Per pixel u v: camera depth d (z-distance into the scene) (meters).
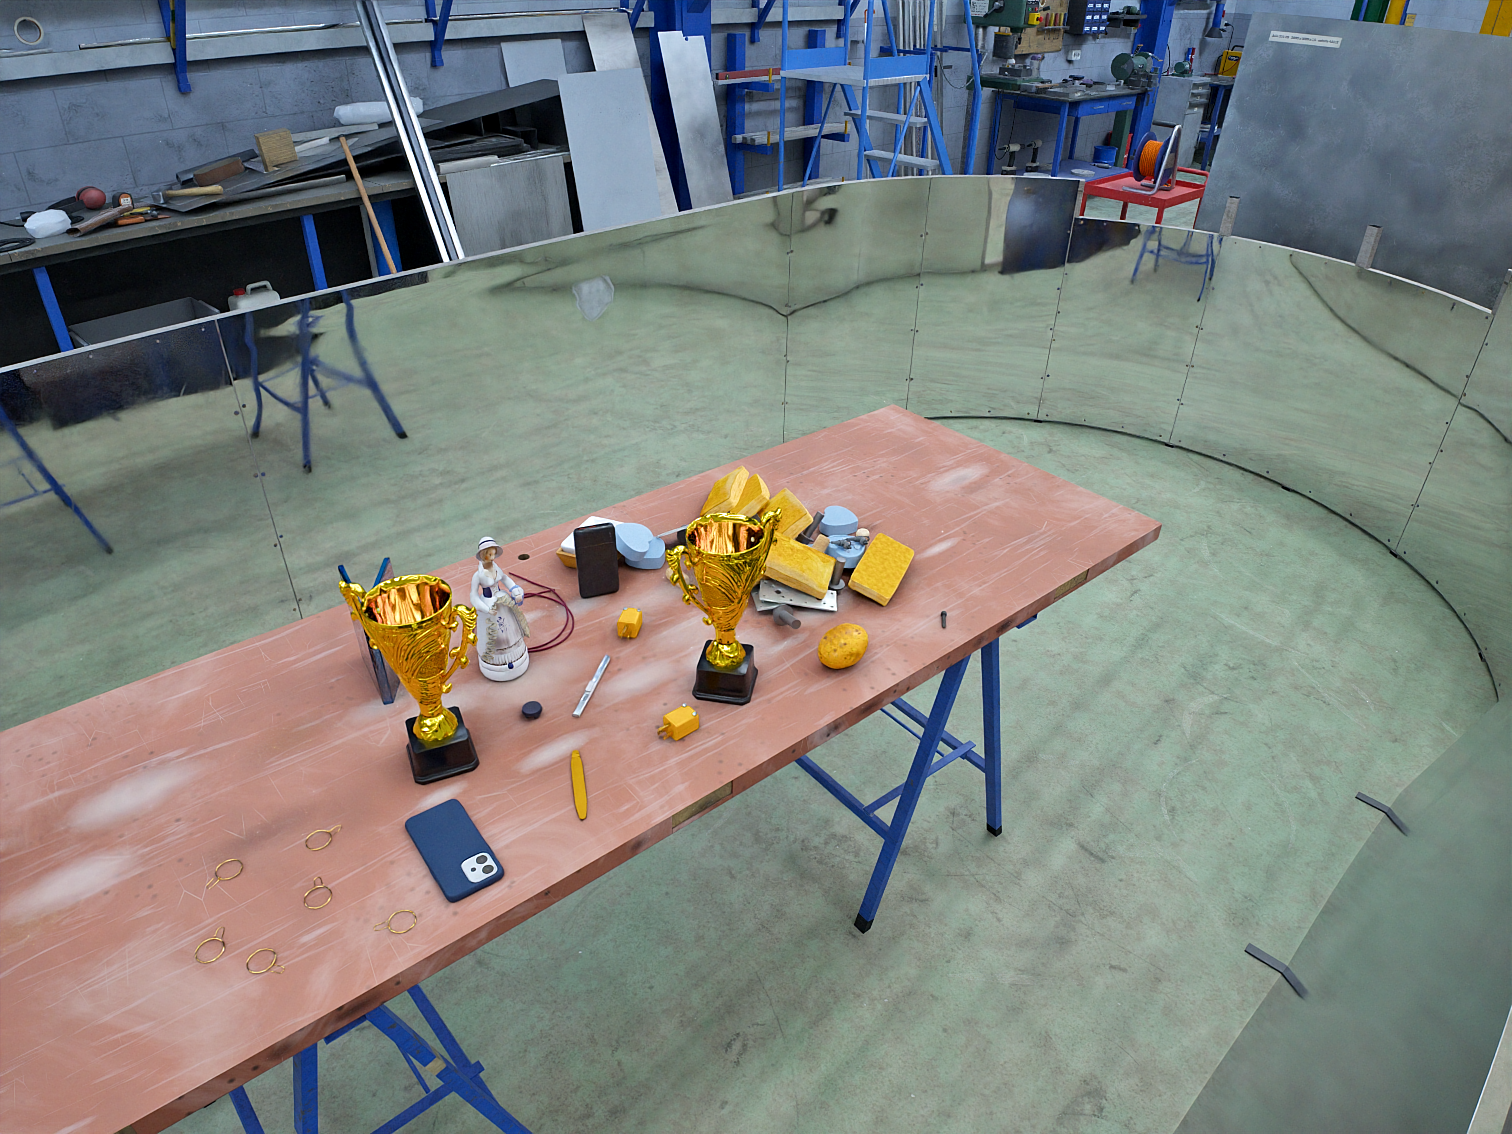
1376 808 2.344
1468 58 3.506
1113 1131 1.687
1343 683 2.761
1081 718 2.629
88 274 3.753
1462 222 3.684
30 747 1.290
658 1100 1.735
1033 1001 1.910
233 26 3.771
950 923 2.069
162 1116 0.890
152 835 1.167
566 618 1.565
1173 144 4.720
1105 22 8.045
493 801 1.229
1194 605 3.091
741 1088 1.757
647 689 1.419
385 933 1.059
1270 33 3.969
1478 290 3.712
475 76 4.591
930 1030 1.858
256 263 4.212
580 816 1.206
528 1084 1.756
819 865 2.200
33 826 1.171
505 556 1.720
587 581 1.593
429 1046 1.296
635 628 1.513
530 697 1.401
